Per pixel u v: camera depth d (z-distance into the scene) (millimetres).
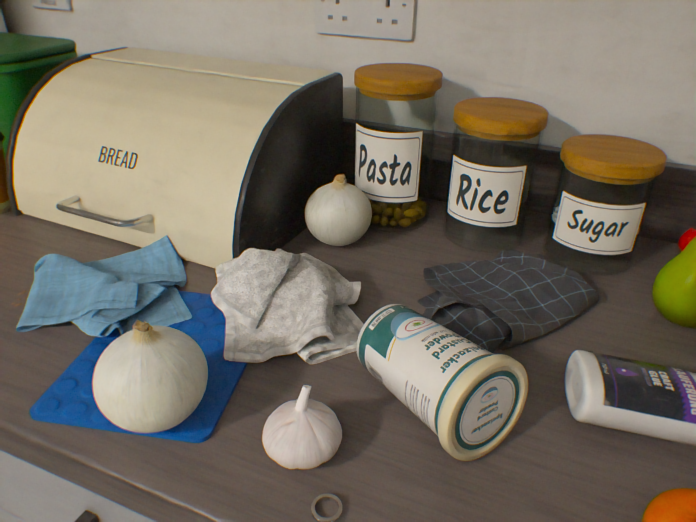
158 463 428
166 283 616
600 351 549
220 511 393
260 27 863
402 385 438
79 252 703
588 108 729
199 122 669
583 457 437
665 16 653
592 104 725
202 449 439
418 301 616
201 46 921
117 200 697
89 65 800
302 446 404
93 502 501
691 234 678
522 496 406
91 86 754
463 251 717
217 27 893
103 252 704
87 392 486
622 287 648
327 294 549
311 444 405
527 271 624
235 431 456
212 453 436
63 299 594
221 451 438
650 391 435
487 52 747
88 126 719
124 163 688
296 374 515
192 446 442
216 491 407
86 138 716
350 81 844
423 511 395
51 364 523
